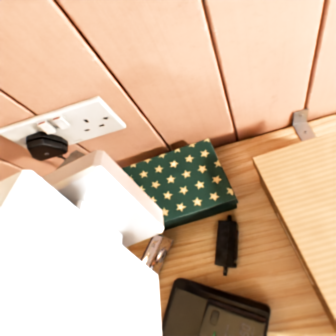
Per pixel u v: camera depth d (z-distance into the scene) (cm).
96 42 32.7
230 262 47.0
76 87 38.4
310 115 56.8
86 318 6.6
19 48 31.6
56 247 7.0
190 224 55.1
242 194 54.9
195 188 49.4
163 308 50.1
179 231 55.0
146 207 9.9
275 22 34.7
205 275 50.5
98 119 43.9
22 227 6.4
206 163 50.8
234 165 57.8
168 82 40.8
